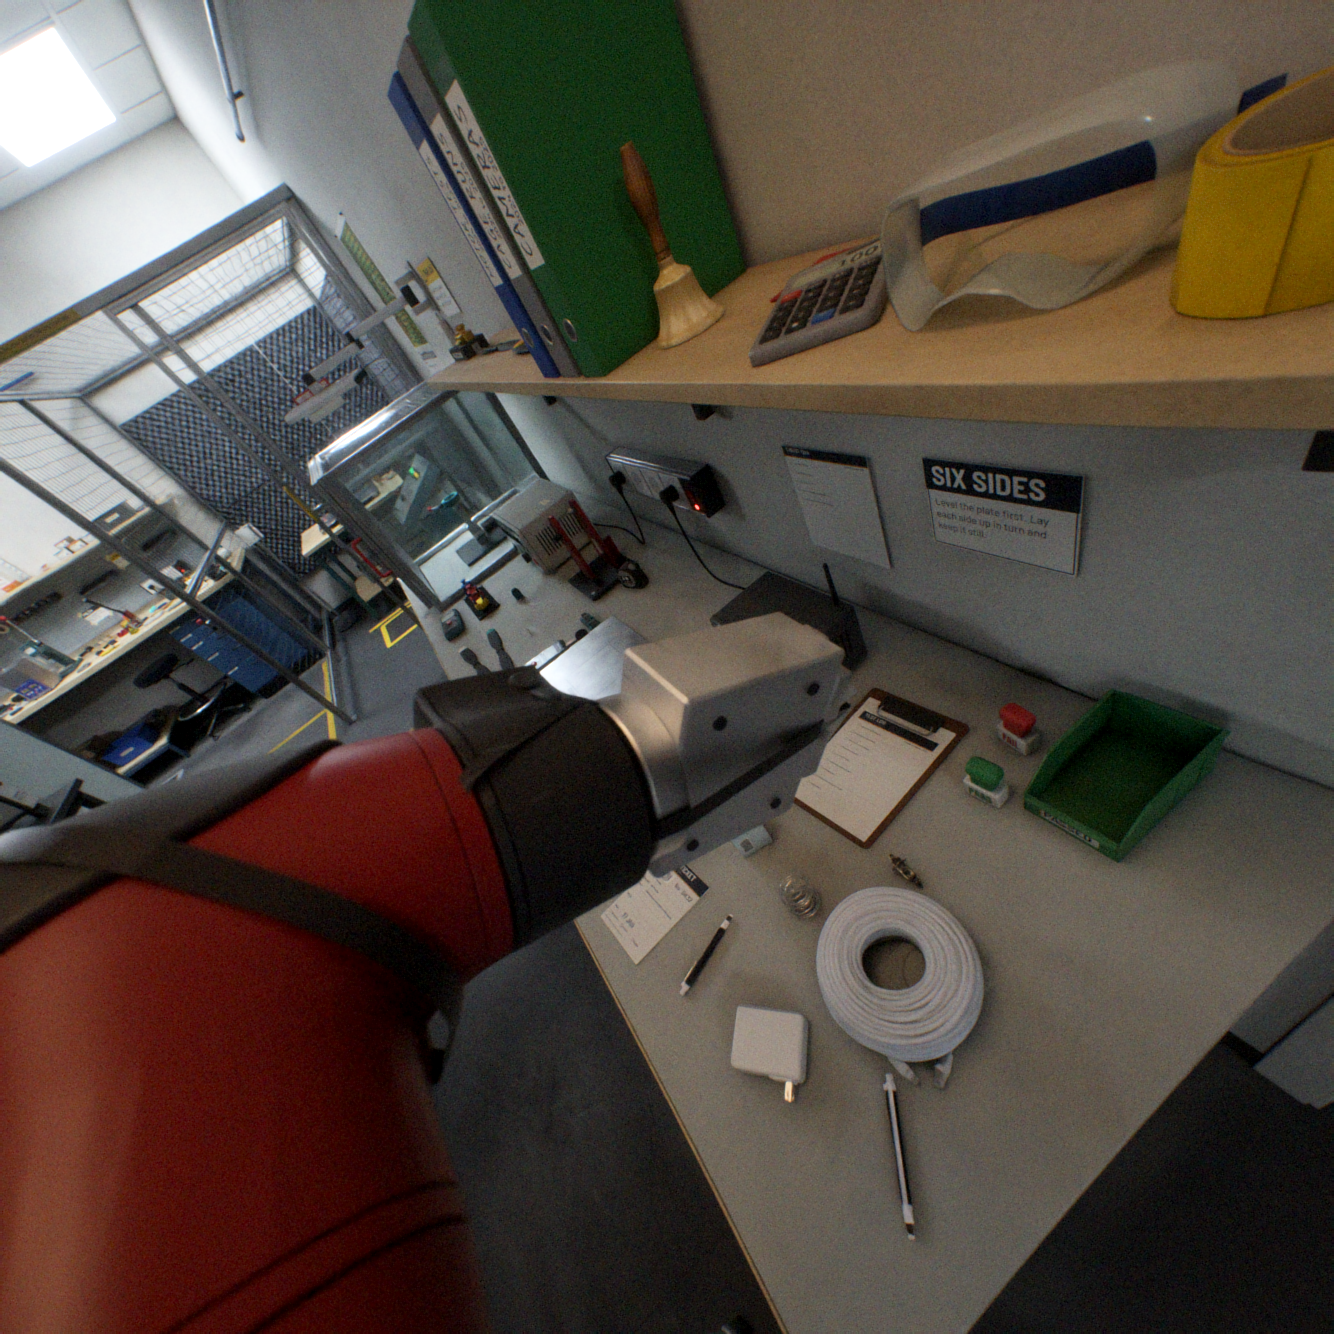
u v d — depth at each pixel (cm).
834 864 75.6
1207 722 60.6
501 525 180.7
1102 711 67.7
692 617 126.8
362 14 107.6
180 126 372.7
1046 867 64.5
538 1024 174.8
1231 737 63.6
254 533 430.4
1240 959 53.2
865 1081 58.9
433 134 60.0
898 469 75.3
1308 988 82.8
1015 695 80.1
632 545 163.0
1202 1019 51.7
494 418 237.9
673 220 63.3
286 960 12.2
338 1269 9.0
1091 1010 55.1
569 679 120.7
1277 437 43.6
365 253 222.5
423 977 13.9
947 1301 47.7
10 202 352.7
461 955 15.6
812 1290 51.2
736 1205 57.0
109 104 321.3
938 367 32.4
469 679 22.2
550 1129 153.4
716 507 121.4
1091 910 60.1
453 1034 16.8
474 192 61.1
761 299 58.6
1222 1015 51.4
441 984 14.4
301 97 163.3
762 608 98.5
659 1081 67.5
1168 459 49.8
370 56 115.5
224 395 272.4
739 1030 64.7
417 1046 14.7
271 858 13.4
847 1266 51.2
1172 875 59.2
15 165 323.2
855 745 85.8
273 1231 8.9
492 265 69.9
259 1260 8.7
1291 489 45.0
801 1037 61.7
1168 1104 109.3
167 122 369.8
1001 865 66.6
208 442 436.5
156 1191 8.9
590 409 146.7
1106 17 37.1
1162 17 35.5
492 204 60.6
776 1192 56.3
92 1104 9.5
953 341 33.7
